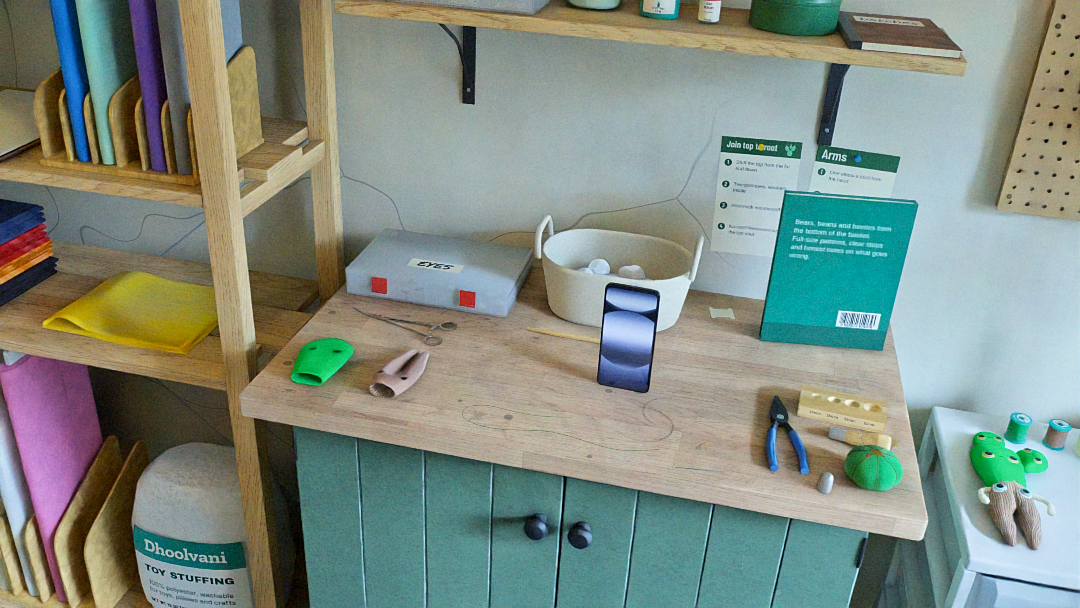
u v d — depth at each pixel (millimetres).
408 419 1253
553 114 1574
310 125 1615
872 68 1424
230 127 1296
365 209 1738
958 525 1353
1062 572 1266
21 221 1664
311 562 1467
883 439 1222
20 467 1802
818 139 1486
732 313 1558
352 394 1299
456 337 1449
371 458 1342
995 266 1515
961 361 1602
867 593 1866
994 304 1544
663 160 1565
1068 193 1418
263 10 1609
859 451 1172
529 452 1208
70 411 1818
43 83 1380
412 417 1258
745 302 1597
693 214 1596
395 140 1662
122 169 1380
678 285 1449
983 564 1284
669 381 1366
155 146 1356
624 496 1268
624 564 1321
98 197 1867
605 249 1595
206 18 1205
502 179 1648
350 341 1424
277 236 1810
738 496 1163
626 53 1500
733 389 1355
